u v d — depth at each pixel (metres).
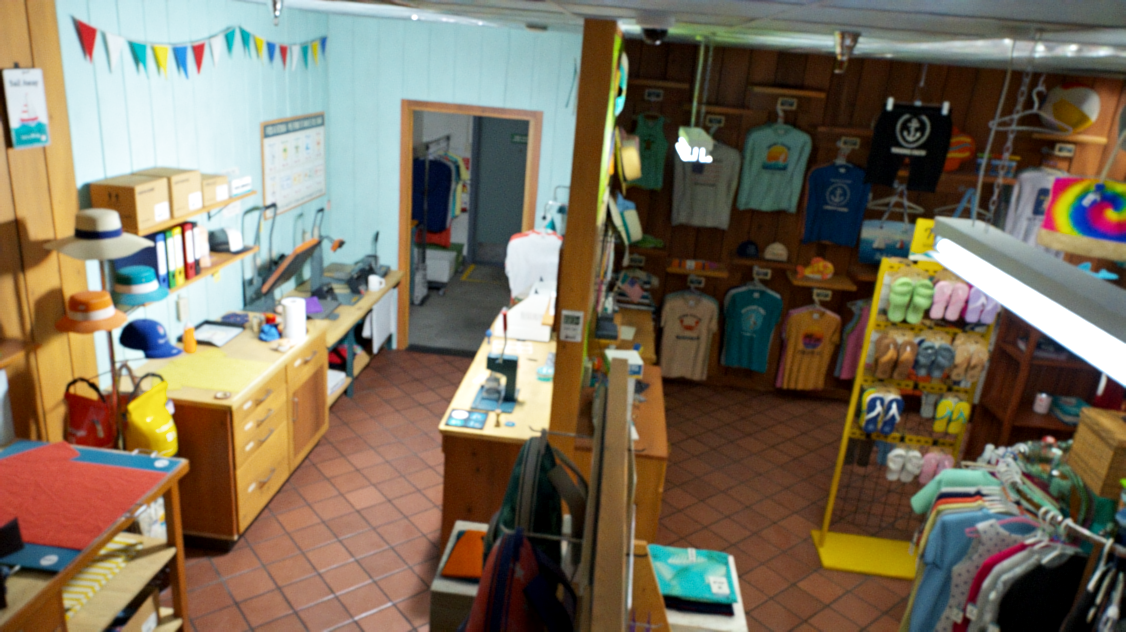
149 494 2.898
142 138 3.872
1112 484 2.850
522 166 9.350
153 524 3.541
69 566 2.488
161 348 3.307
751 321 6.175
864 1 1.461
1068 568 2.855
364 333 5.944
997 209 5.878
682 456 5.377
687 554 2.312
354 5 3.885
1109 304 1.290
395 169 6.332
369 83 6.138
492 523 1.757
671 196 6.164
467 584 2.195
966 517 3.077
